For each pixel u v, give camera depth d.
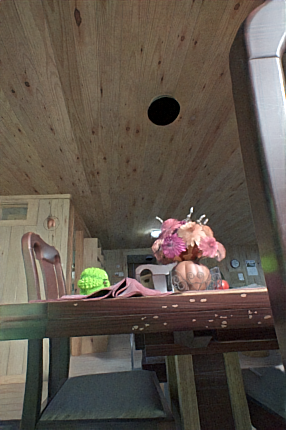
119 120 1.928
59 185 2.931
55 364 0.849
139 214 4.064
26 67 1.461
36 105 1.742
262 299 0.352
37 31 1.272
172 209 3.914
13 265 2.834
